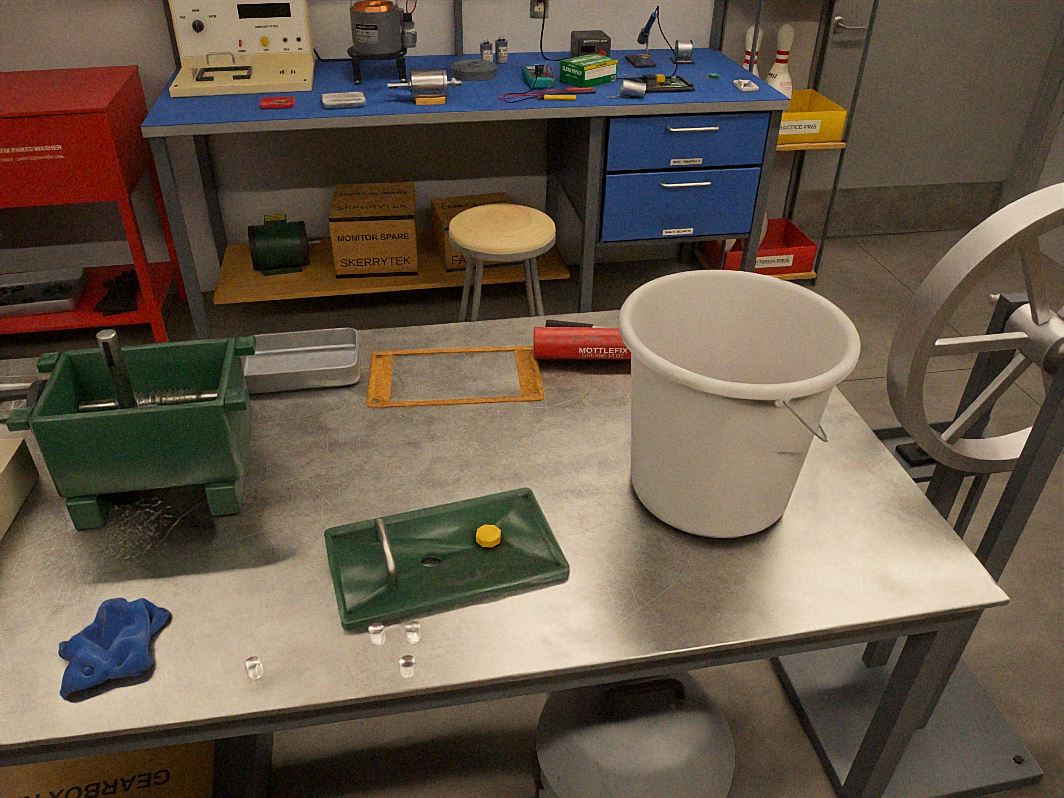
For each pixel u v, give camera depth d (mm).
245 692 934
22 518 1150
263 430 1320
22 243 3219
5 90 2645
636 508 1189
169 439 1087
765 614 1036
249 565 1089
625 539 1139
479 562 1084
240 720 949
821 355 1120
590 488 1222
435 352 1508
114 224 3245
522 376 1451
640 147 2731
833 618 1032
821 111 3157
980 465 1461
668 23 3190
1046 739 1848
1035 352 1327
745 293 1182
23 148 2524
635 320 1113
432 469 1251
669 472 1091
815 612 1040
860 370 3064
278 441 1299
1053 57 3625
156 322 2936
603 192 2875
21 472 1171
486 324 1595
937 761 1762
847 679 1930
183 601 1038
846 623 1026
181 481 1129
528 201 3507
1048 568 2274
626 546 1128
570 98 2646
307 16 2808
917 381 1317
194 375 1218
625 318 1066
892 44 3492
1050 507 2475
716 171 2829
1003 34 3551
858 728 1826
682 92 2752
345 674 956
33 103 2530
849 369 988
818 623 1026
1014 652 2044
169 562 1090
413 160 3319
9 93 2618
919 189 3922
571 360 1498
